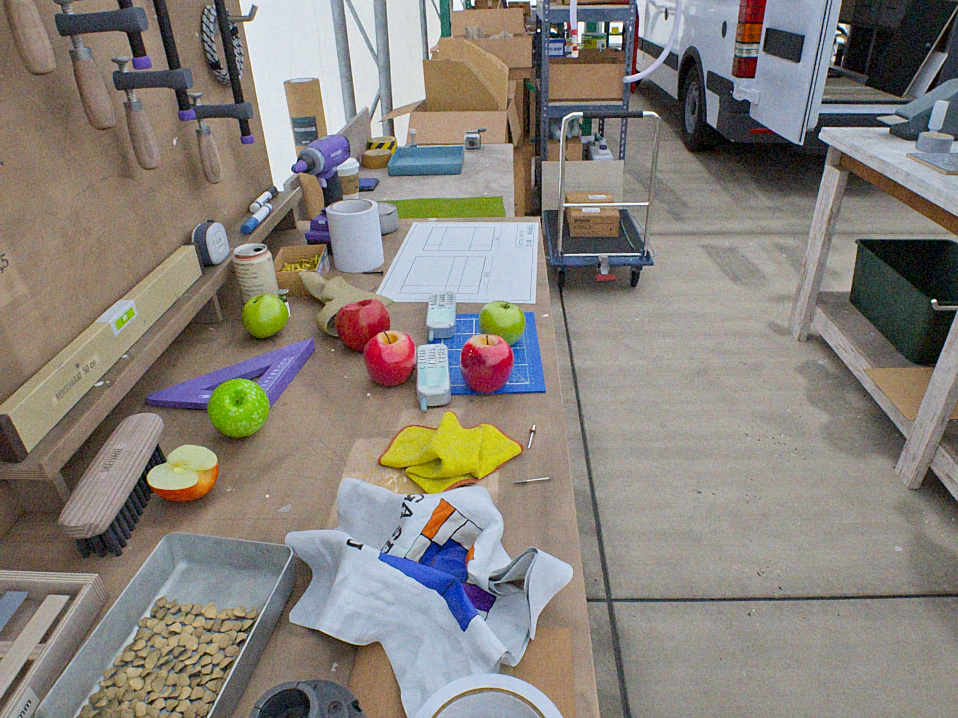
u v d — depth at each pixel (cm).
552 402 87.8
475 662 50.7
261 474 76.6
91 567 64.6
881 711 136.4
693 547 179.2
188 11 109.4
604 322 294.3
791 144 430.3
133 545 67.2
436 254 134.2
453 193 204.3
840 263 345.5
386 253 135.8
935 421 182.1
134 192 94.1
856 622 156.1
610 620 160.9
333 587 53.6
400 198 201.5
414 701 50.2
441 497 62.2
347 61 345.0
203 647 55.9
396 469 76.7
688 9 533.9
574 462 211.9
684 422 228.6
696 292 318.7
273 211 135.9
